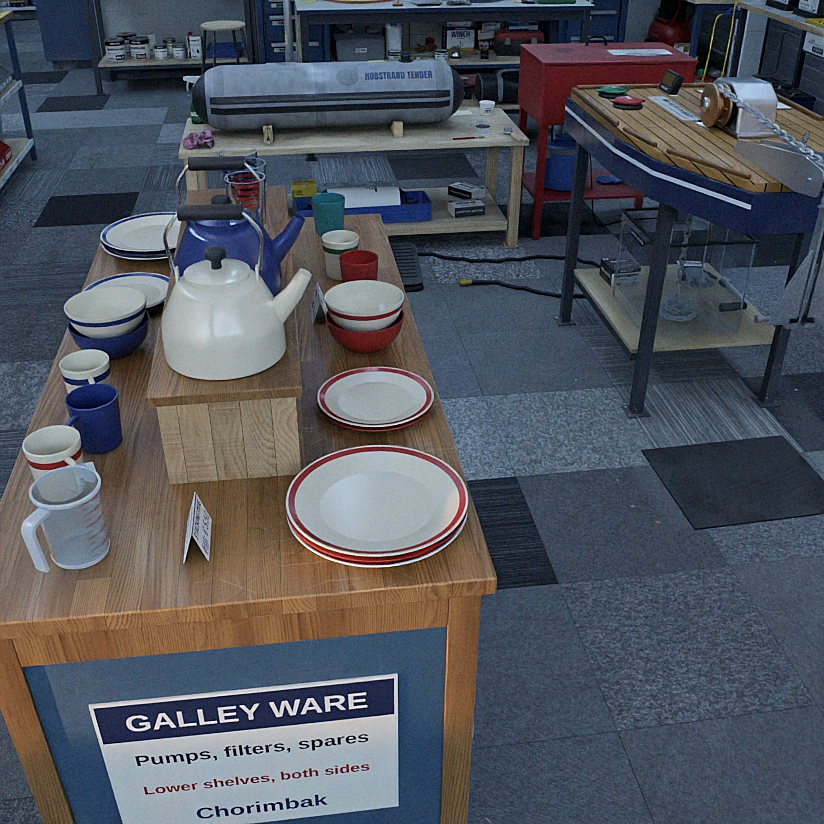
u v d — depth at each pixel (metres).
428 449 1.471
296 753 1.360
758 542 2.656
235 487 1.383
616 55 4.318
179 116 6.687
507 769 2.004
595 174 4.868
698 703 2.158
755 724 2.105
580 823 1.891
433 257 4.441
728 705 2.152
